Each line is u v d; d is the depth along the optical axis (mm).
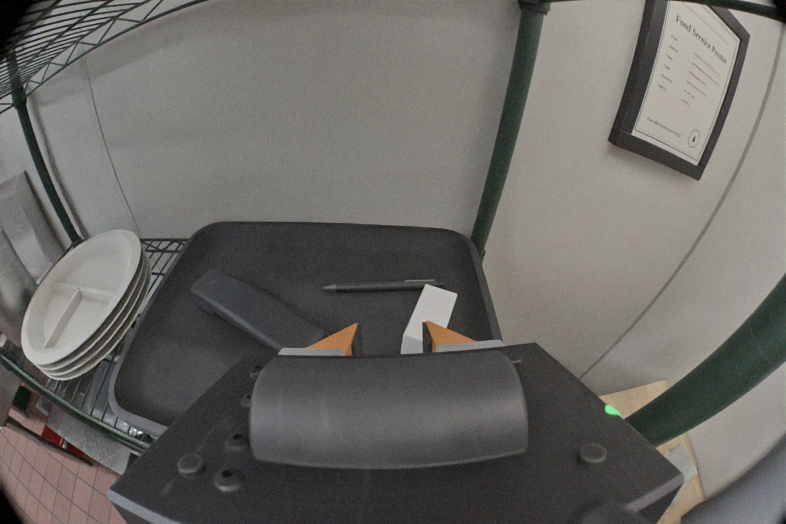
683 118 266
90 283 266
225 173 361
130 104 256
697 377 74
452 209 419
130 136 290
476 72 283
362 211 419
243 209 406
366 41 257
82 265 286
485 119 324
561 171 370
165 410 196
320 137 338
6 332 153
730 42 149
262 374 57
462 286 345
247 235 376
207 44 231
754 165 262
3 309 145
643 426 97
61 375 177
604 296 573
